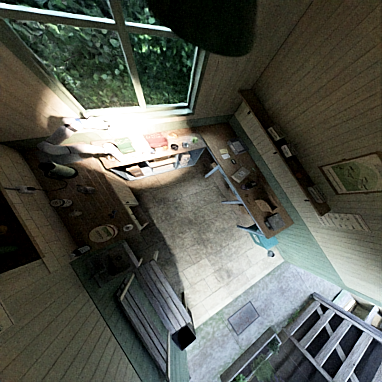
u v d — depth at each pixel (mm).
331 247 1591
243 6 219
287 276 2634
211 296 2122
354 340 1934
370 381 1569
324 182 1269
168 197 2254
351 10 703
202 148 1833
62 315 736
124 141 1384
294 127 1234
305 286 2713
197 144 1685
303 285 2703
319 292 2788
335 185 1197
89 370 705
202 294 2088
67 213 1115
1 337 518
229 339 2067
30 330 597
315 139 1145
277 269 2599
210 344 1973
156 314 1575
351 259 1456
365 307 2732
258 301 2341
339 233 1413
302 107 1103
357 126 902
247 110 1561
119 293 1150
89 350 757
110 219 1198
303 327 2285
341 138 1002
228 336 2072
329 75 887
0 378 468
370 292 1475
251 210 1720
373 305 2551
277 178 1727
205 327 2001
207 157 2387
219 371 1934
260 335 2225
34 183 1058
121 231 1204
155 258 1717
